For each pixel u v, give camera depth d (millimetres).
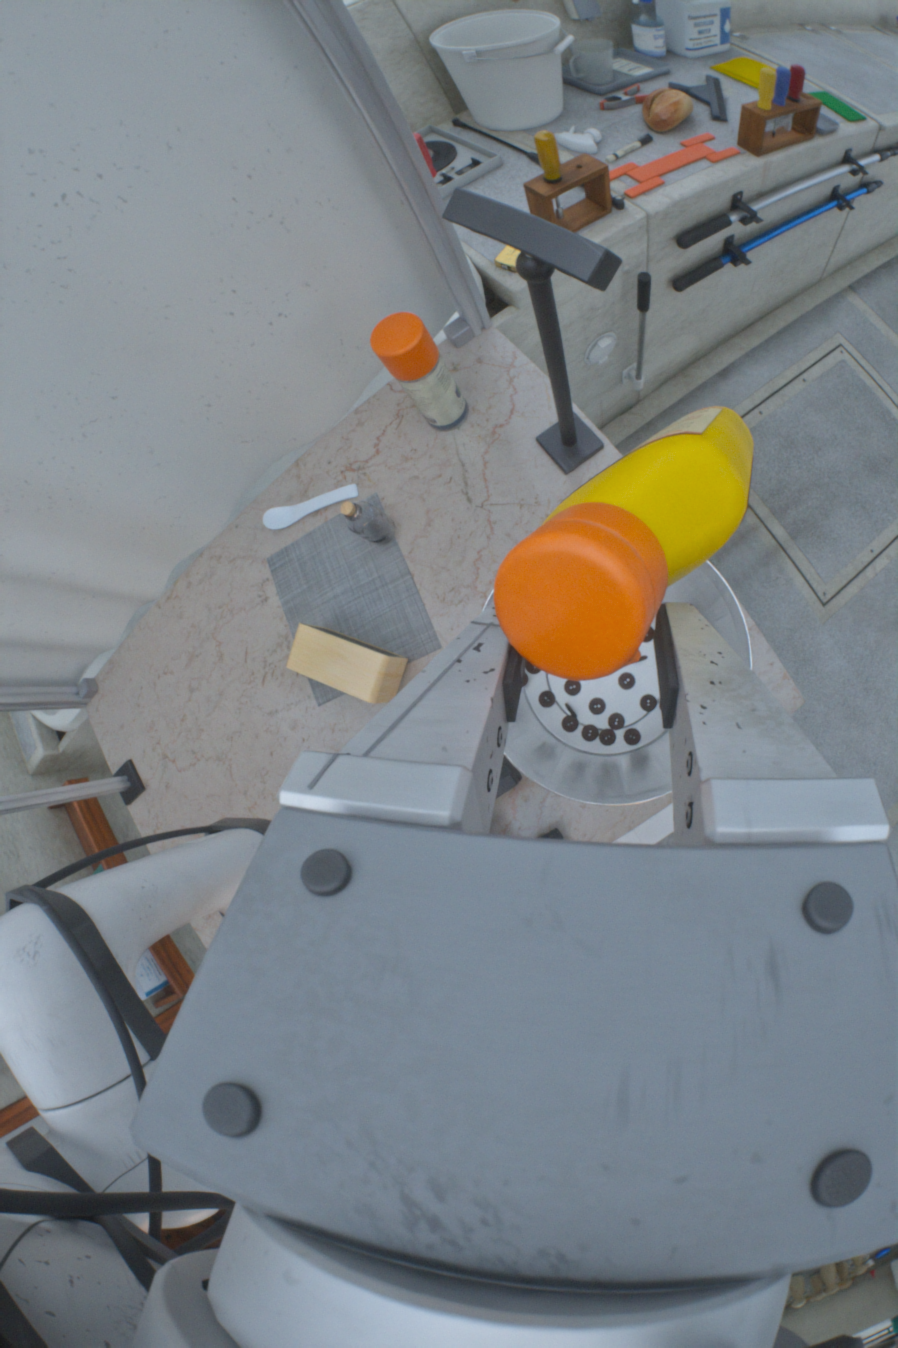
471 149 732
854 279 1145
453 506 628
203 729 723
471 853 59
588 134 644
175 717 739
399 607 641
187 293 372
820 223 848
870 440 1166
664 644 112
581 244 233
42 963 145
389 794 77
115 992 164
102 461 481
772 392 1256
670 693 102
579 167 569
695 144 608
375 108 261
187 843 287
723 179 611
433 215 411
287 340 504
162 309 371
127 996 168
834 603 1210
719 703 89
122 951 186
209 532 709
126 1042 133
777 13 441
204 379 487
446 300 603
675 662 106
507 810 600
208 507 675
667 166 626
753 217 679
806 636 1231
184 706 734
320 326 524
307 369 562
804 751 75
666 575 107
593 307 847
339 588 664
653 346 1105
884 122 460
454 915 53
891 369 1129
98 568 617
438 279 560
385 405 658
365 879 58
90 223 246
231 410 558
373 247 449
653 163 633
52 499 467
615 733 563
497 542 612
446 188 725
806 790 65
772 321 1246
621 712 563
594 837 572
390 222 433
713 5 400
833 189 707
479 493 620
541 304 323
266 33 169
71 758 1092
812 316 1203
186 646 736
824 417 1209
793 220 770
